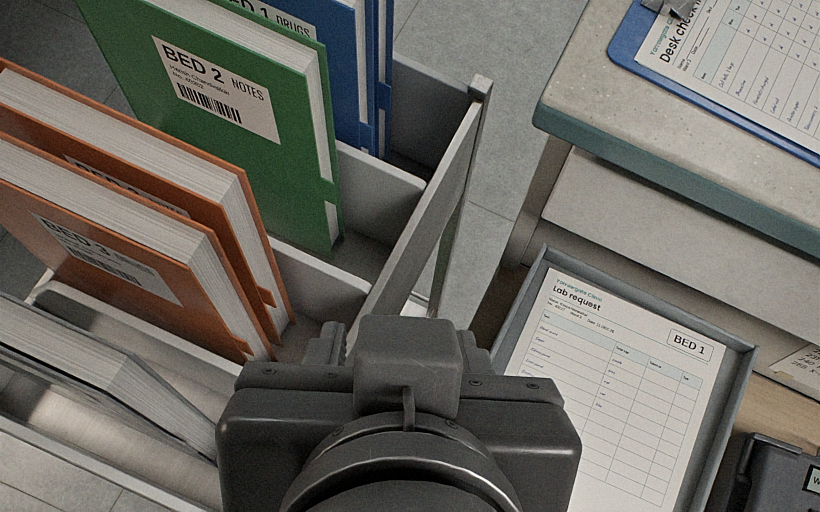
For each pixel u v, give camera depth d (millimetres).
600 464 594
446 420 167
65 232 509
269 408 176
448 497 124
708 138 462
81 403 700
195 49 541
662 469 600
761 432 780
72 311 670
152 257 471
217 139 663
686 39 478
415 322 192
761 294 581
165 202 513
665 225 552
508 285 793
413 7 1798
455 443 151
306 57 527
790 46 486
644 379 620
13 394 734
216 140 666
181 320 621
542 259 642
